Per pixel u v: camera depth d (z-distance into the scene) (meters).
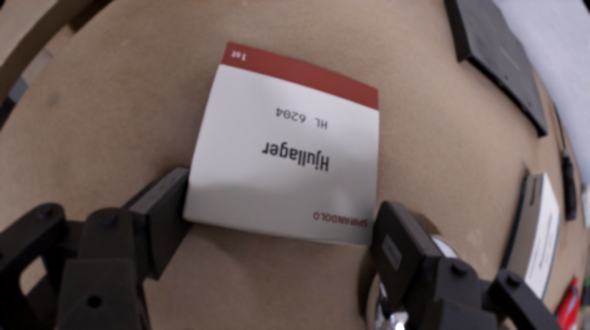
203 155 0.086
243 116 0.093
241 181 0.088
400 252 0.075
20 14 0.082
